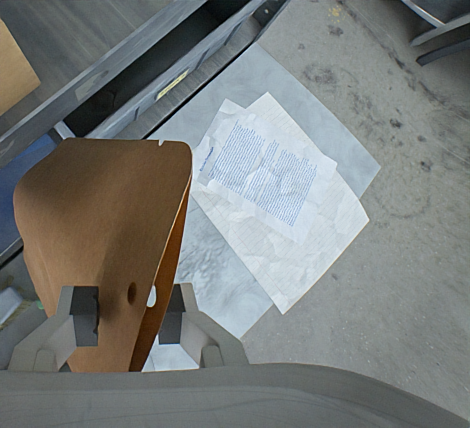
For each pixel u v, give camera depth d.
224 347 0.099
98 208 0.170
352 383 0.084
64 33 0.153
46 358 0.097
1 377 0.084
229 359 0.095
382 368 1.213
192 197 0.520
